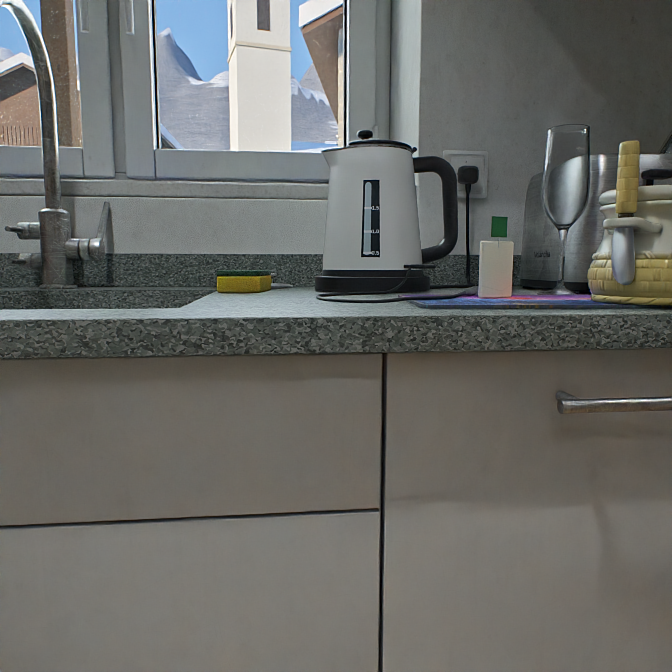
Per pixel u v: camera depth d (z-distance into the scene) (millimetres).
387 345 452
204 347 436
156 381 465
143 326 429
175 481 478
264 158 1251
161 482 476
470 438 503
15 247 998
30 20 820
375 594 513
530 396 505
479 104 1059
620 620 546
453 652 530
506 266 622
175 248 1030
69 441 463
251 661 508
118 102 1221
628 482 527
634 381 514
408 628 521
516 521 519
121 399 463
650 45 1081
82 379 458
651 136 1105
